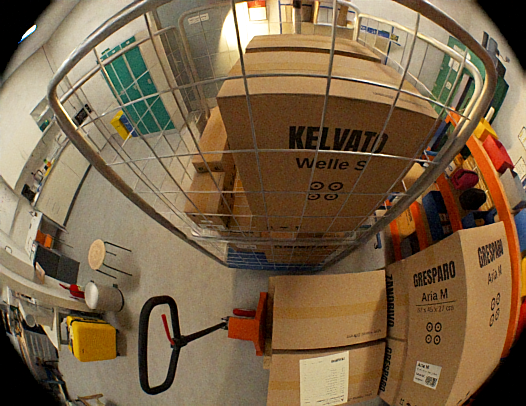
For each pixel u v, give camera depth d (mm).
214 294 1472
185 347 1205
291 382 476
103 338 934
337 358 510
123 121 2468
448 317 259
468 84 391
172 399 851
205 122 994
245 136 325
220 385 1004
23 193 974
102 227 1909
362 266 1476
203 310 1398
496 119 713
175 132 2675
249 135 322
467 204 642
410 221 1318
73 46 970
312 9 1242
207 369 1094
